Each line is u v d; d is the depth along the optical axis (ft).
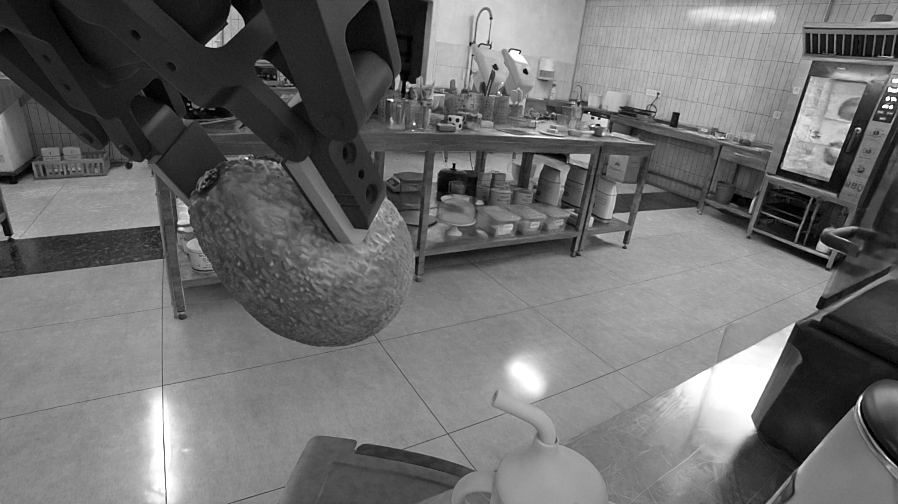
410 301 7.930
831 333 1.253
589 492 0.890
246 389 5.391
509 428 5.339
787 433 1.373
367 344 6.606
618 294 9.126
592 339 7.411
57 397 4.746
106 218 9.877
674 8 18.095
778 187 14.161
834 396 1.243
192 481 4.077
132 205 10.846
